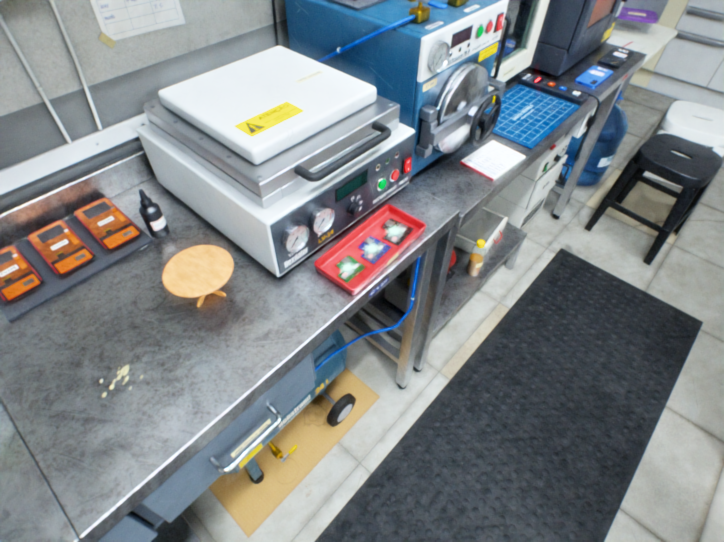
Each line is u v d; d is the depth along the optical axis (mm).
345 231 911
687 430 1503
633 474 1403
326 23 973
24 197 871
